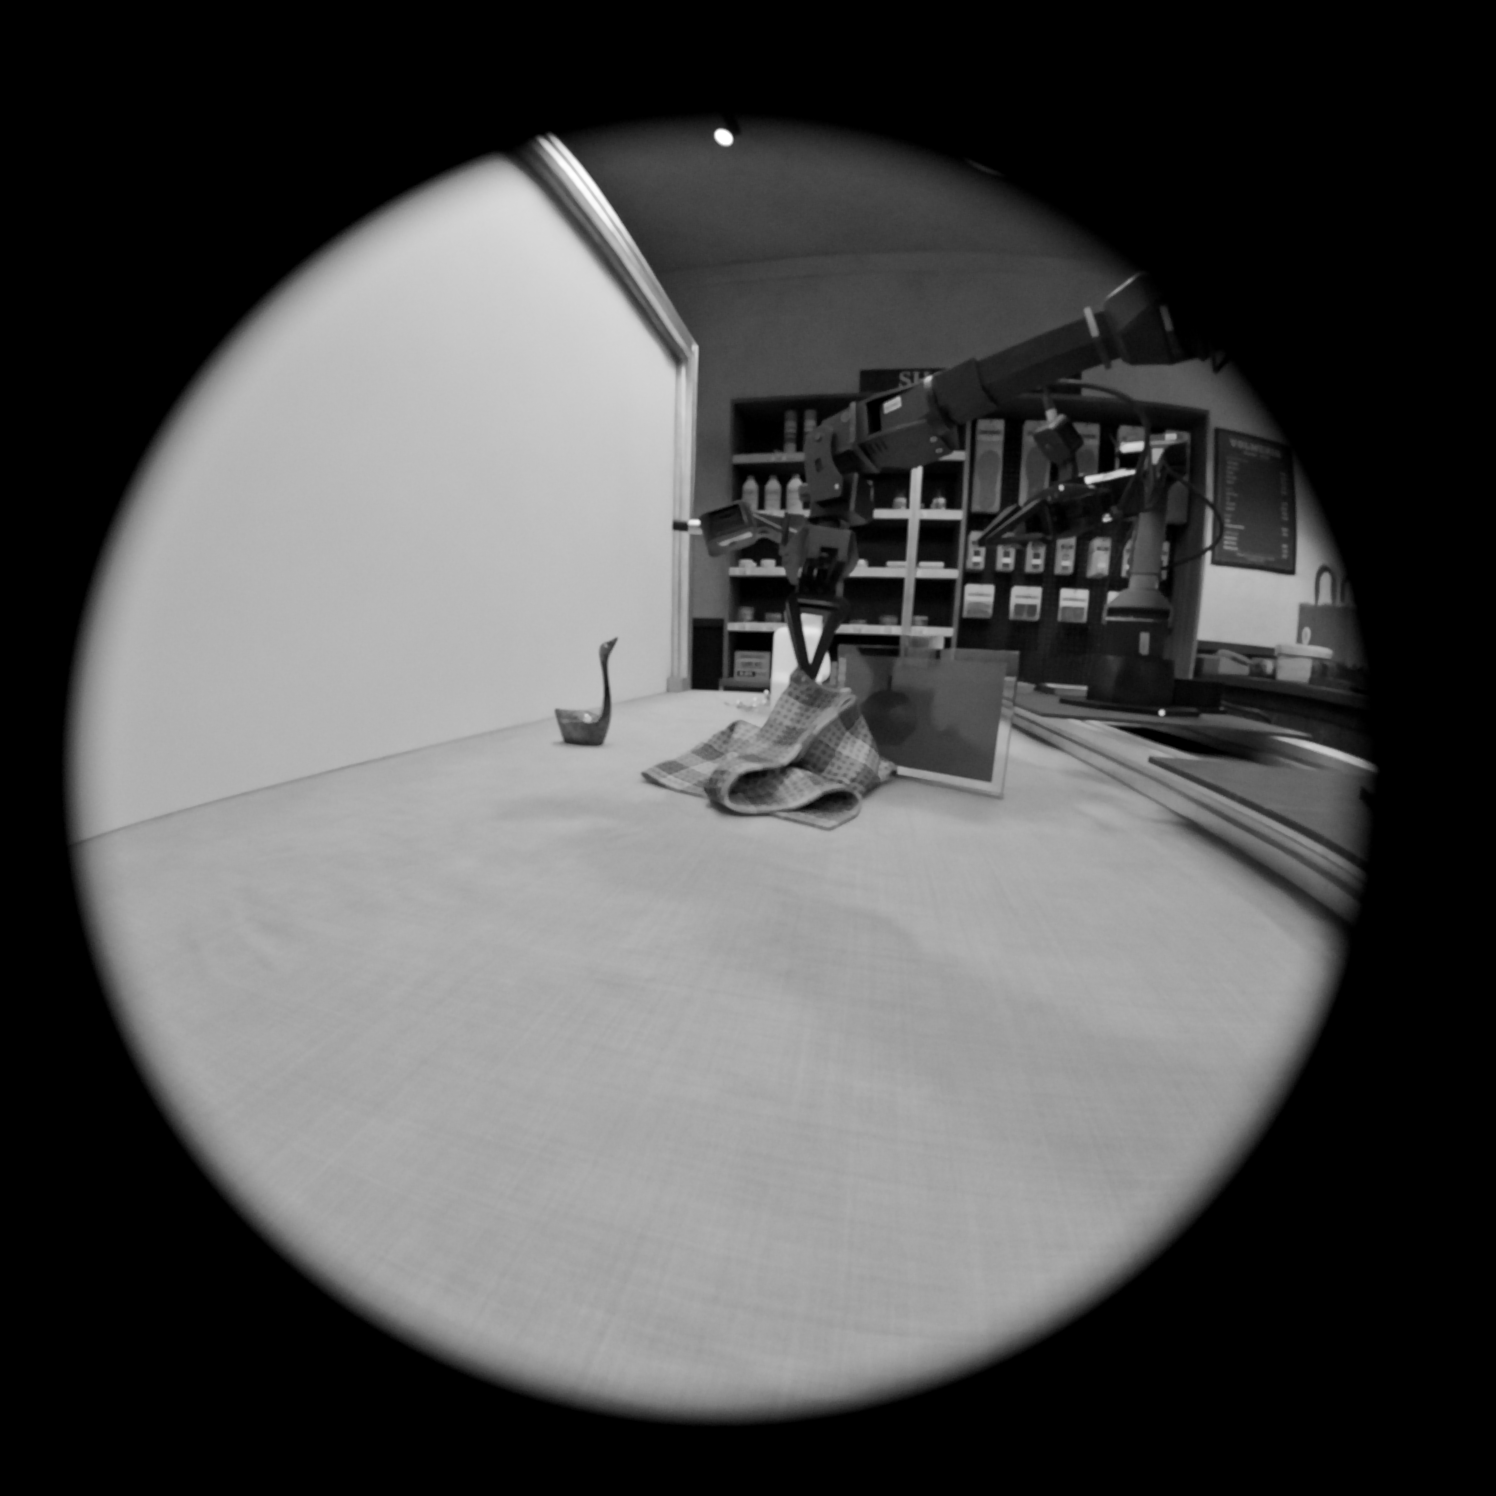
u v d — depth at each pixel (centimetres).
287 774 45.6
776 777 45.9
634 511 112.1
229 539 38.2
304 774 47.3
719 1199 12.0
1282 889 28.3
